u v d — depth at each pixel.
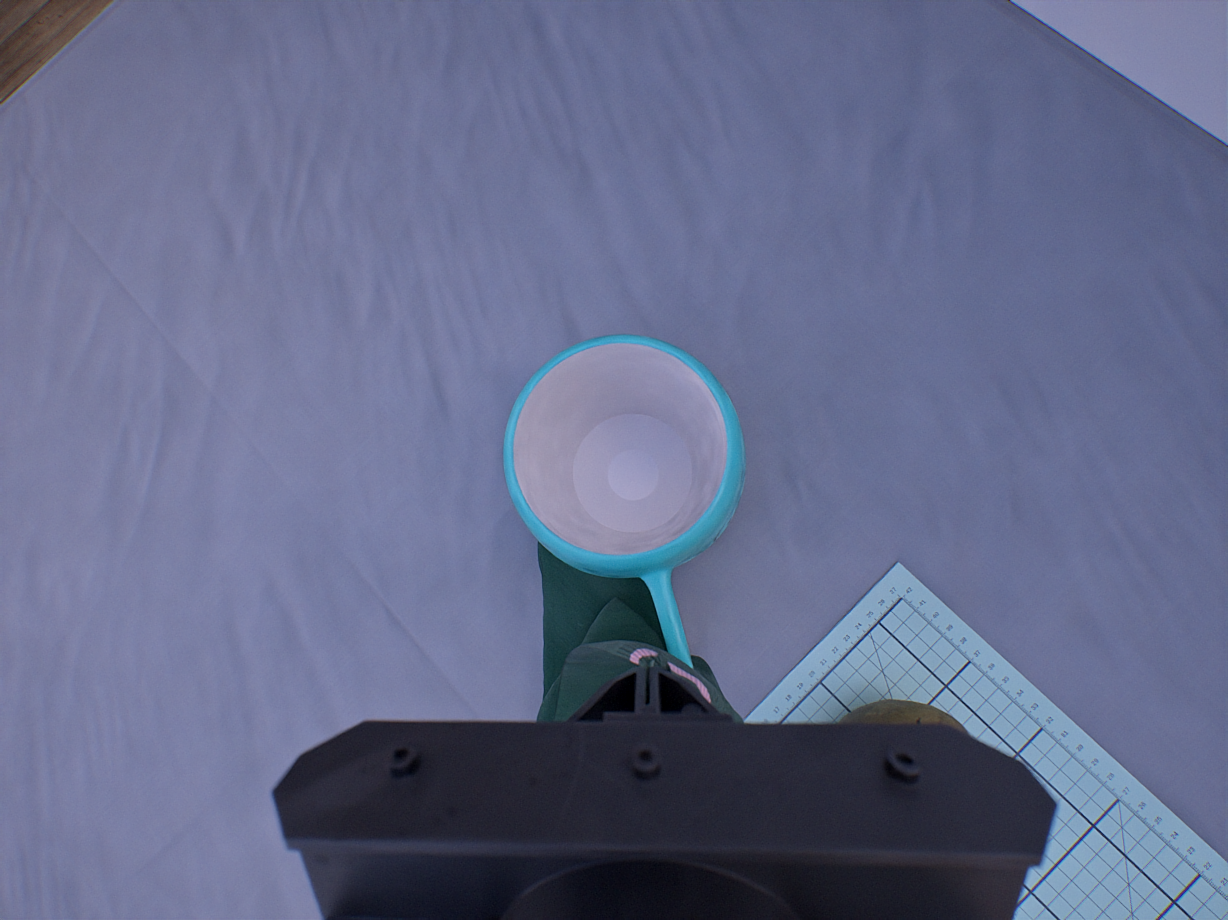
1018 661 0.287
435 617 0.325
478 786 0.073
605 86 0.364
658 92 0.359
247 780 0.323
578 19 0.374
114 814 0.329
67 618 0.351
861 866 0.075
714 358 0.329
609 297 0.342
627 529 0.303
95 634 0.347
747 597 0.307
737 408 0.323
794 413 0.319
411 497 0.337
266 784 0.321
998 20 0.340
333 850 0.067
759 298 0.331
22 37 1.174
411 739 0.082
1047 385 0.306
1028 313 0.312
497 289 0.351
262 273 0.372
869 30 0.349
